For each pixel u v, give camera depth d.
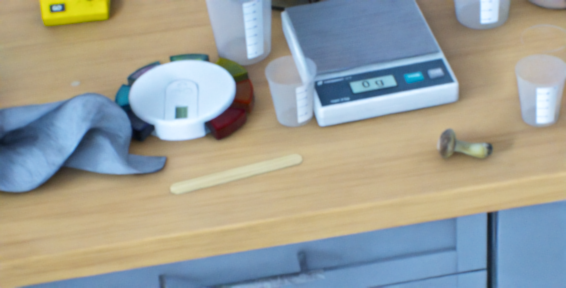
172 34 1.906
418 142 1.694
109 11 1.960
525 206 1.741
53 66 1.870
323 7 1.863
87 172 1.698
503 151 1.670
